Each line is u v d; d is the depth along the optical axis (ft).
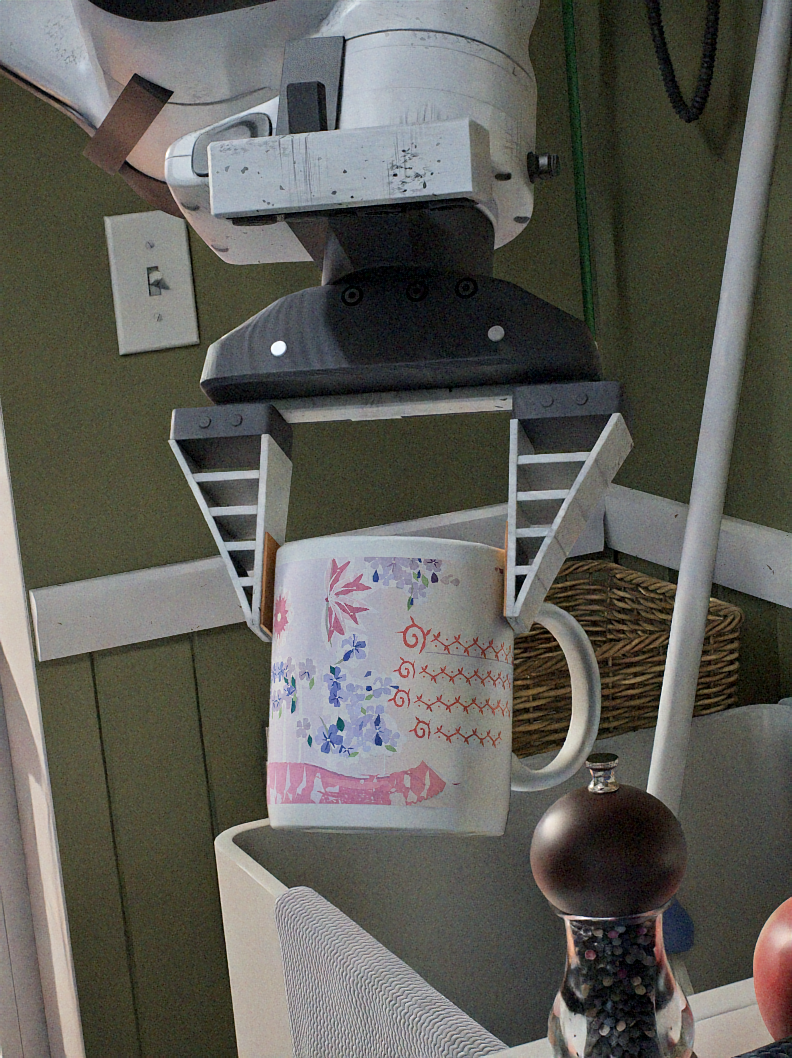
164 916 6.279
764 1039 3.210
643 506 6.386
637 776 5.319
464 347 2.439
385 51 2.519
